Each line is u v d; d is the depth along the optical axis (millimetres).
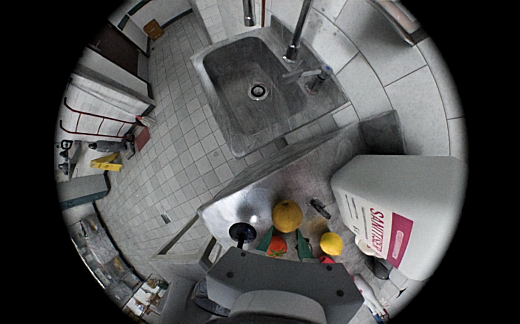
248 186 209
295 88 282
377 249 93
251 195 209
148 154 1087
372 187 103
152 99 1040
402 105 95
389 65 80
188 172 1108
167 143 1090
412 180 57
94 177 731
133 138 1010
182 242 1141
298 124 262
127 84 598
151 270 1170
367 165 146
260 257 82
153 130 1078
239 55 319
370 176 120
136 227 1122
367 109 180
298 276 57
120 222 1112
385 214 75
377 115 151
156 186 1105
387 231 72
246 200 209
